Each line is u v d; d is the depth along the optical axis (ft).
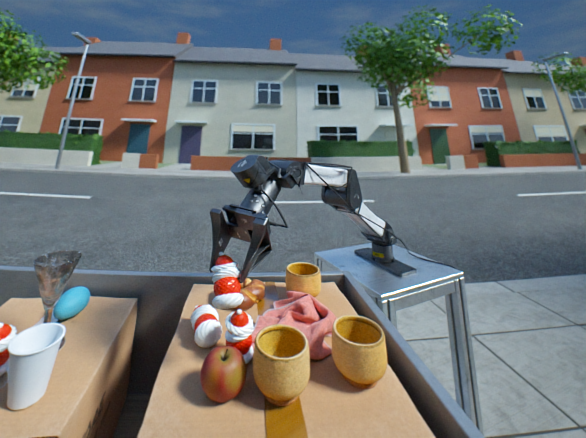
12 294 1.969
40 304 1.807
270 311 1.647
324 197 2.388
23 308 1.747
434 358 3.432
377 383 1.124
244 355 1.234
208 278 2.104
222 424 0.937
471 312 4.437
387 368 1.212
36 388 1.082
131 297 2.021
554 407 2.648
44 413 1.037
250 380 1.142
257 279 1.957
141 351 1.896
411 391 1.182
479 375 3.120
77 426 1.074
